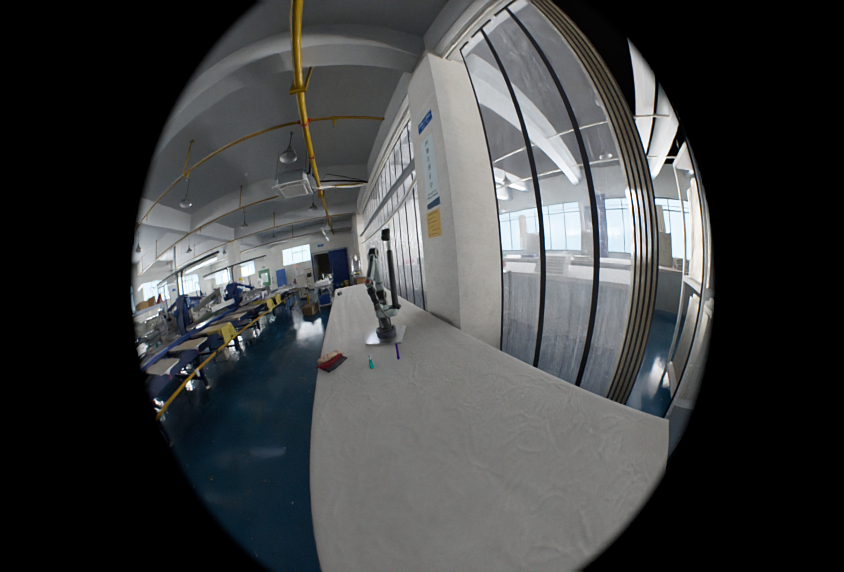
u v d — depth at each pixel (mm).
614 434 184
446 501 266
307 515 378
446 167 1251
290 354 2594
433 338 1243
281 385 1717
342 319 1848
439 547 138
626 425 165
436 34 883
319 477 298
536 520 128
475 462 371
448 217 1355
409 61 1186
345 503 240
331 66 1209
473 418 545
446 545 141
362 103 2248
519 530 124
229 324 1603
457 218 1321
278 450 799
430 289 1832
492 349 977
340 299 2910
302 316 5031
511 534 123
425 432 518
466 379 773
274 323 4400
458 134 1268
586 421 316
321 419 548
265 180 3189
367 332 1458
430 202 1560
